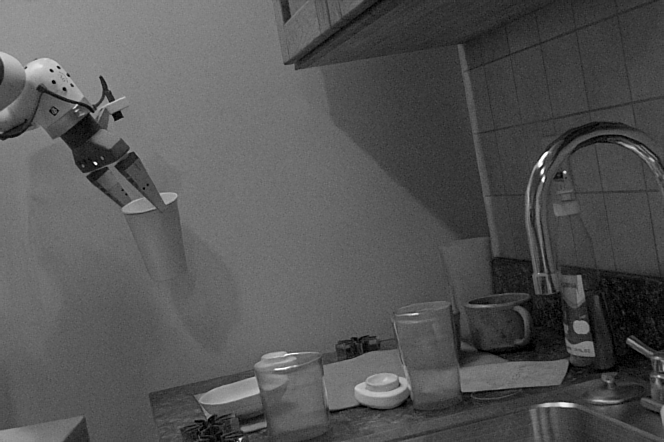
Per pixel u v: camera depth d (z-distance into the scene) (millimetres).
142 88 1620
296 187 1678
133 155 1462
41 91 1421
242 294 1659
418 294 1728
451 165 1739
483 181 1713
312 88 1682
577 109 1338
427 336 1380
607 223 1317
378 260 1711
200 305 1644
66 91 1449
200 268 1643
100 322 1608
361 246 1704
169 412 1428
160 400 1524
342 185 1696
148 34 1621
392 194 1716
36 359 1587
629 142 921
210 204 1646
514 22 1477
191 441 1203
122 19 1612
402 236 1720
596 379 1169
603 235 1334
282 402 1351
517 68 1496
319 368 1524
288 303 1677
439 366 1392
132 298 1619
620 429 996
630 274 1281
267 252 1668
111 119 1609
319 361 1603
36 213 1585
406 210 1721
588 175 1343
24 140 1580
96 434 1609
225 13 1649
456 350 1401
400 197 1719
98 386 1609
